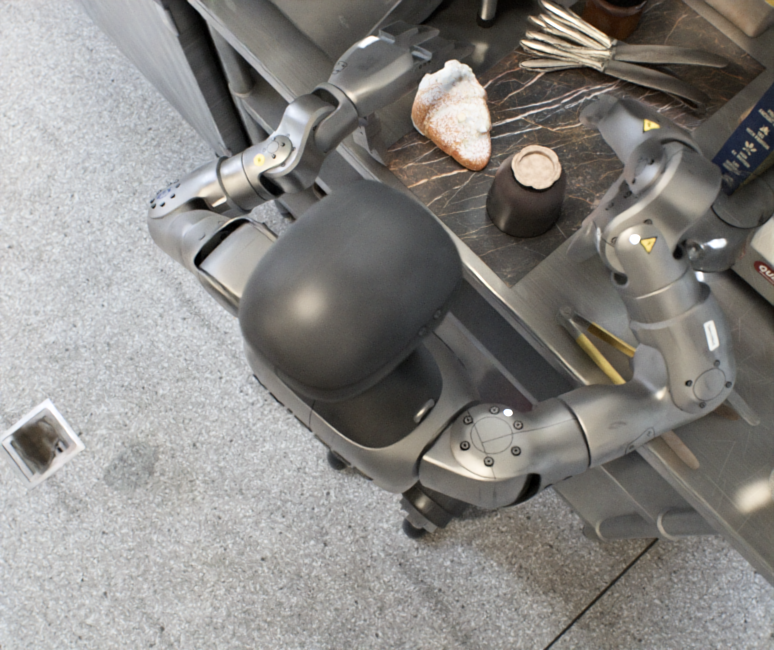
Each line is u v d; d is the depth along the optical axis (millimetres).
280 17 946
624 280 586
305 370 418
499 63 921
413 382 578
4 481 1685
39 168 1918
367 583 1613
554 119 897
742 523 758
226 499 1668
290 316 408
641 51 881
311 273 406
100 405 1734
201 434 1712
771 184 870
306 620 1592
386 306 410
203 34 1296
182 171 1911
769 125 738
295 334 409
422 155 884
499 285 837
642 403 591
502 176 796
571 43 928
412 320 425
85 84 1991
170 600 1607
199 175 763
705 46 925
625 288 562
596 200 865
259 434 1710
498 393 1560
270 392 642
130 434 1713
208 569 1624
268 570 1623
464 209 863
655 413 593
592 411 581
